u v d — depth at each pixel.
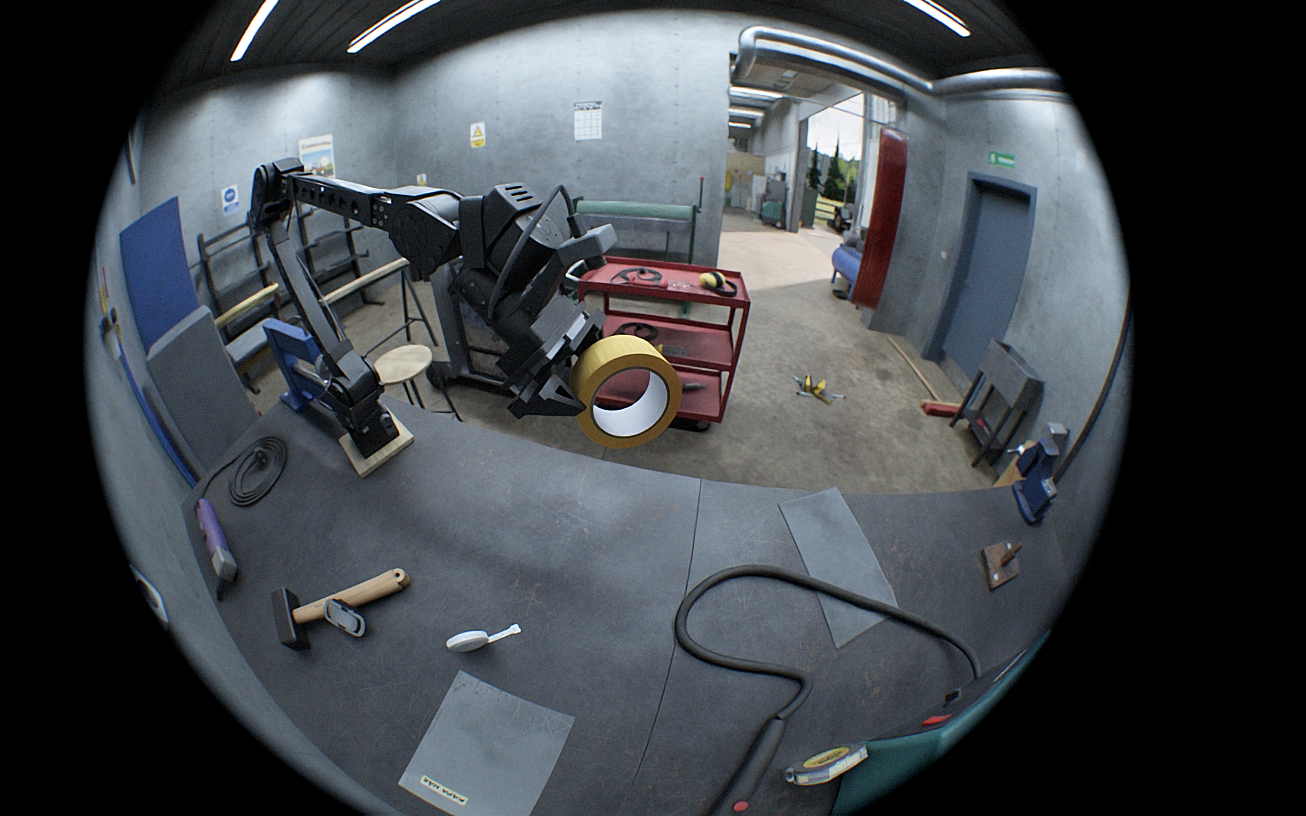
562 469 0.542
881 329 2.946
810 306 3.493
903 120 1.796
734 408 1.991
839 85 3.797
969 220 1.593
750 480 1.501
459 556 0.383
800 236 7.973
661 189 3.005
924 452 1.446
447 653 0.251
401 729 0.127
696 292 1.507
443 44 2.506
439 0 1.519
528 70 2.607
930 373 2.222
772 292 3.828
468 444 0.581
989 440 1.078
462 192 3.560
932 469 1.310
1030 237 0.771
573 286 3.341
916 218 2.216
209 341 0.496
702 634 0.294
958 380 1.937
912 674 0.127
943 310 2.125
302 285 0.384
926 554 0.294
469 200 0.230
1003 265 1.257
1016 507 0.246
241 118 1.067
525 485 0.509
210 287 1.361
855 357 2.501
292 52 1.110
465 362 2.158
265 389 1.930
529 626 0.305
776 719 0.160
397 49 2.293
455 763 0.107
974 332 1.735
